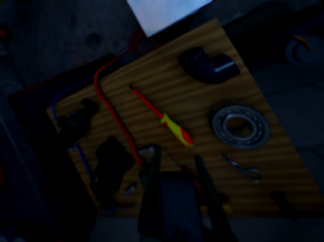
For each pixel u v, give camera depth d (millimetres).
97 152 371
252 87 231
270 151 236
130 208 369
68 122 280
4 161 370
